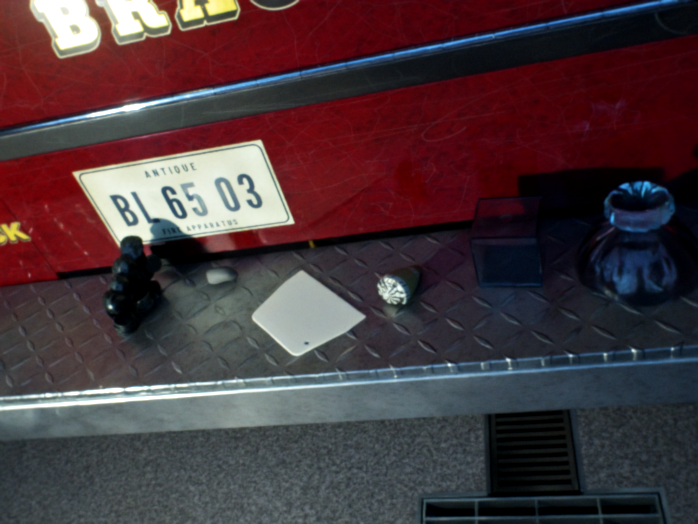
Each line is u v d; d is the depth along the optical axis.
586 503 1.163
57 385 0.917
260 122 0.867
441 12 0.745
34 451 1.567
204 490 1.365
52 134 0.919
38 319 1.041
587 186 0.872
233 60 0.813
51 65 0.848
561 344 0.749
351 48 0.785
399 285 0.838
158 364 0.896
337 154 0.885
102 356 0.937
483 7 0.736
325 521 1.246
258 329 0.895
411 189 0.908
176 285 1.013
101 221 1.015
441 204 0.919
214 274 0.975
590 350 0.733
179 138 0.898
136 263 0.960
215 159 0.914
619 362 0.729
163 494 1.384
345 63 0.791
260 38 0.791
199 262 1.040
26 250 1.077
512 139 0.839
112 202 0.987
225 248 1.022
